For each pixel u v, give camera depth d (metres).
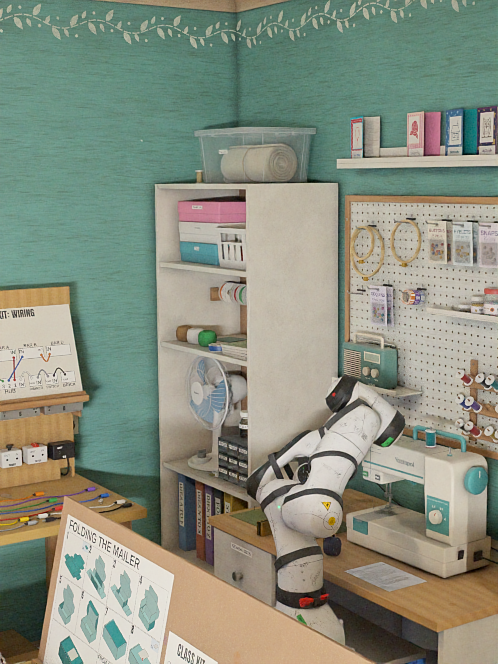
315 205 3.591
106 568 2.080
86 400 3.543
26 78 3.656
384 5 3.402
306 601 2.685
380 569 2.935
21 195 3.689
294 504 2.675
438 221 3.185
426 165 3.175
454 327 3.226
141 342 3.994
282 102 3.876
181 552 4.061
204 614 1.801
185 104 3.989
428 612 2.645
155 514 4.101
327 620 2.695
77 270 3.828
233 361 3.602
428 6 3.246
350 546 3.122
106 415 3.948
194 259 3.892
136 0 3.833
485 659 2.701
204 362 4.102
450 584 2.826
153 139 3.934
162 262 3.936
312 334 3.639
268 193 3.487
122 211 3.898
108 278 3.895
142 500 4.065
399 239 3.393
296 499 2.679
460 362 3.217
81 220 3.816
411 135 3.267
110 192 3.865
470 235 3.087
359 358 3.456
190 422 4.097
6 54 3.611
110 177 3.859
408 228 3.355
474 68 3.115
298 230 3.565
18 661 3.470
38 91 3.683
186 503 4.048
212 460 3.949
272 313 3.543
